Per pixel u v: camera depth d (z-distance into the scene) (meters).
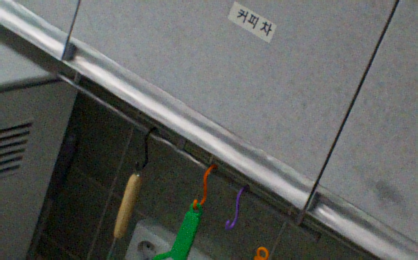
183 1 1.027
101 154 1.570
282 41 0.968
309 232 1.048
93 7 1.097
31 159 1.296
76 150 1.219
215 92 1.025
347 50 0.930
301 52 0.959
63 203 1.637
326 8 0.935
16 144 1.251
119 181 1.559
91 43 1.108
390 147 0.923
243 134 1.014
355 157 0.946
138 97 1.104
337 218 0.987
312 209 0.997
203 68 1.028
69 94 1.295
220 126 1.028
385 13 0.902
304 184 1.002
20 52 1.262
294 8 0.954
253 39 0.987
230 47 1.004
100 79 1.123
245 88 1.003
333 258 1.362
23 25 1.184
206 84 1.029
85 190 1.604
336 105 0.947
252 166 1.034
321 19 0.940
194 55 1.031
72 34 1.122
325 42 0.942
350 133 0.944
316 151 0.969
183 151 1.125
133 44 1.075
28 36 1.170
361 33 0.919
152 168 1.516
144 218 1.544
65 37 1.129
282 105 0.982
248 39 0.990
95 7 1.096
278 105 0.984
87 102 1.567
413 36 0.891
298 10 0.952
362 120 0.935
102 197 1.586
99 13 1.094
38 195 1.361
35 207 1.371
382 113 0.922
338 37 0.933
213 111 1.030
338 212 0.985
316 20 0.943
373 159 0.935
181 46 1.039
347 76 0.935
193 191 1.479
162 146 1.497
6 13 1.197
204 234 1.482
